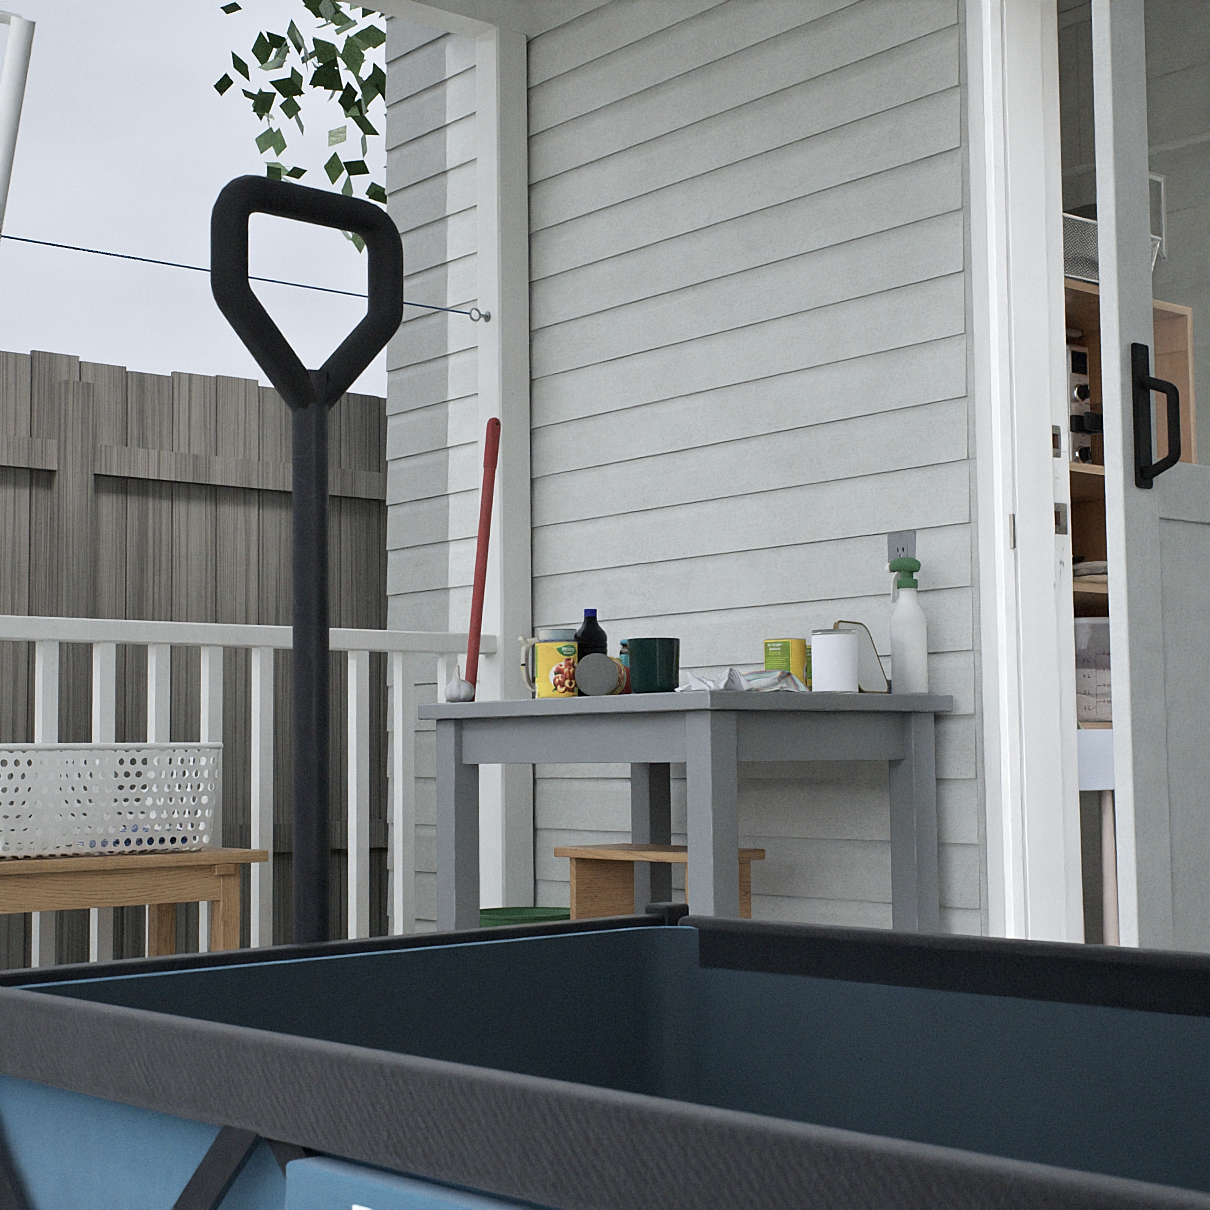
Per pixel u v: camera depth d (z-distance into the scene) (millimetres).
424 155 4920
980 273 3485
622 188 4314
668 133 4210
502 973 1142
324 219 1156
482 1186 616
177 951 5713
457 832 3692
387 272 1182
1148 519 2282
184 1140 773
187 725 5782
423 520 4858
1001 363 3429
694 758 3183
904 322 3665
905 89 3686
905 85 3687
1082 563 4221
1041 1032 1031
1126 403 2267
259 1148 734
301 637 1127
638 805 4029
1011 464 3429
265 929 4020
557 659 3485
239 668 5905
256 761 4045
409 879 4254
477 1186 618
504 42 4541
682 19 4181
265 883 4027
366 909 4178
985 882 3470
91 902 3428
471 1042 1123
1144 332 2302
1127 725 2234
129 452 5680
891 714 3467
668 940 1224
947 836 3533
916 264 3647
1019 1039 1041
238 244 1108
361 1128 661
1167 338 4455
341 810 6102
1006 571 3400
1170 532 2326
